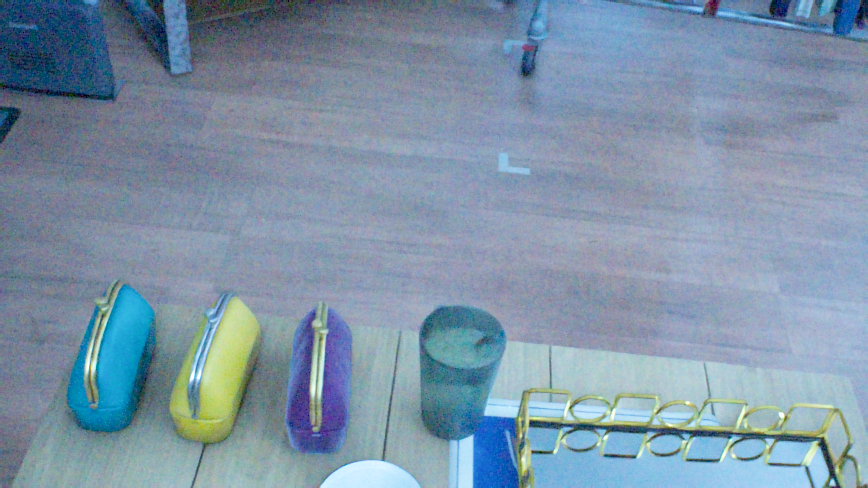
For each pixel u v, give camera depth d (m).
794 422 0.970
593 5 3.264
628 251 2.340
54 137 2.468
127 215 2.274
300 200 2.371
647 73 2.967
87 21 2.455
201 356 0.844
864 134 2.822
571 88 2.864
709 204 2.507
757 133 2.775
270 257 2.212
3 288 2.067
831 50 3.181
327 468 0.880
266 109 2.644
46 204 2.277
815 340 2.172
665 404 0.908
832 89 2.996
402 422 0.926
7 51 2.525
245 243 2.239
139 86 2.670
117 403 0.860
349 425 0.918
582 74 2.928
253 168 2.447
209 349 0.855
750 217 2.482
